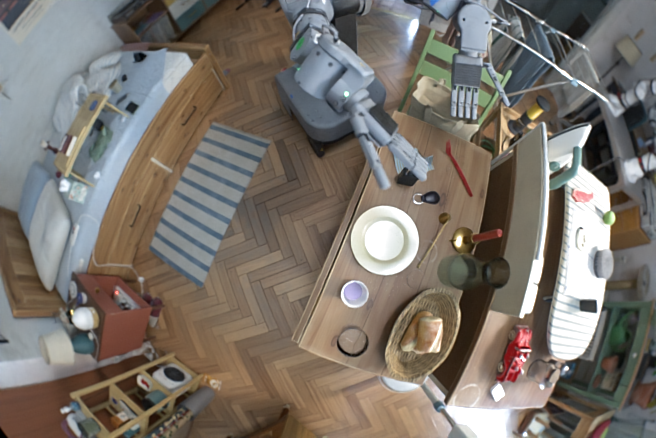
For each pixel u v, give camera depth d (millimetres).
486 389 394
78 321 544
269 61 1772
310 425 1019
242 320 1225
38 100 782
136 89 1083
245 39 1888
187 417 742
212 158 1516
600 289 359
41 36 512
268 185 1456
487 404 378
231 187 1453
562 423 598
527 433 749
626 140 784
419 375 457
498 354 421
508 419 914
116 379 593
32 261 671
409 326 538
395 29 1891
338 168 1479
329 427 1014
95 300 724
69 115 891
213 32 1972
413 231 612
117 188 1027
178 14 1604
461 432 432
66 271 760
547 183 410
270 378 1121
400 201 652
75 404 271
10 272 398
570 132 387
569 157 410
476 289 568
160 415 684
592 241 403
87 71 1202
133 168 1112
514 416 914
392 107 1608
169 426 617
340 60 324
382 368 524
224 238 1365
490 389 391
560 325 350
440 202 649
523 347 396
